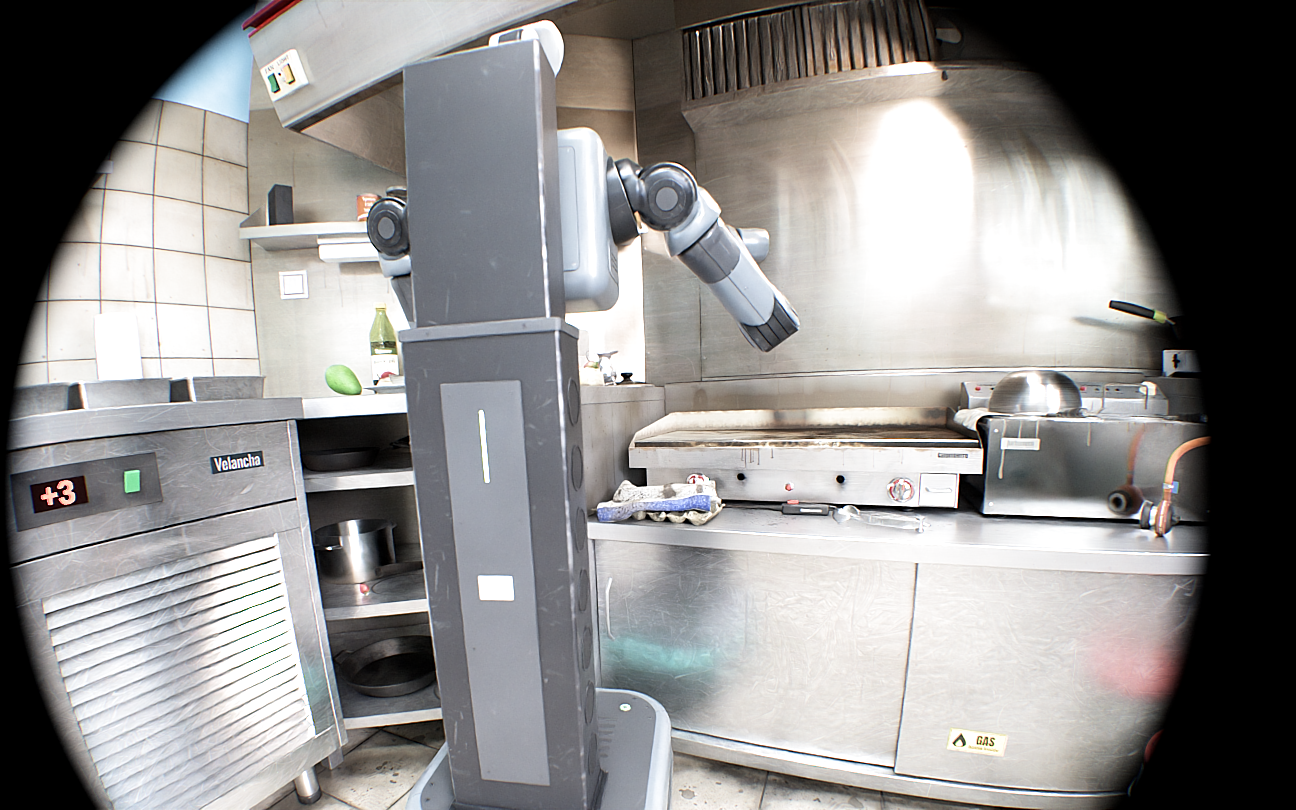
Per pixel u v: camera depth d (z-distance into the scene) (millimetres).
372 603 1197
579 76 1614
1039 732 909
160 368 1275
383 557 1383
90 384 683
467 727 735
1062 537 896
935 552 919
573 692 698
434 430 662
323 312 1565
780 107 1440
